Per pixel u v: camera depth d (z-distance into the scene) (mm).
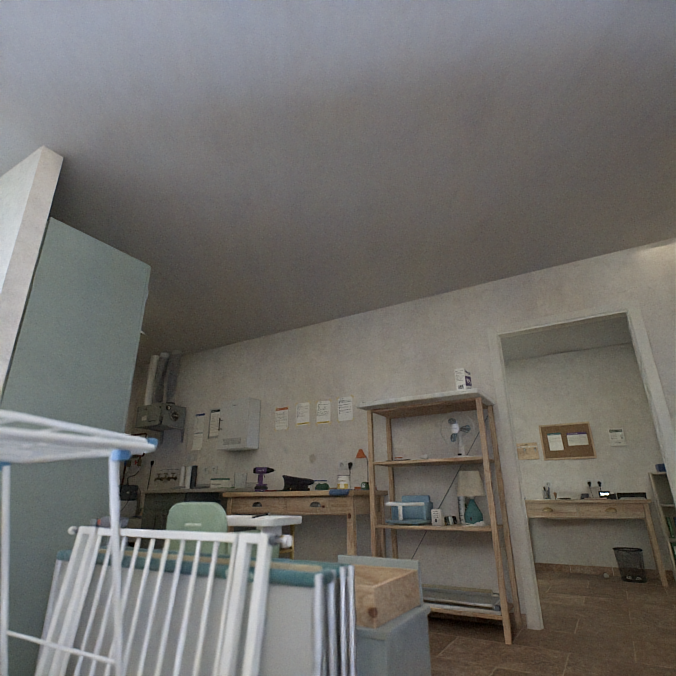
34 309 2010
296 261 3298
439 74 1846
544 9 1603
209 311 4165
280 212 2729
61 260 2162
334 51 1746
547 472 5199
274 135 2148
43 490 1903
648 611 3187
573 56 1776
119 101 1954
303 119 2058
